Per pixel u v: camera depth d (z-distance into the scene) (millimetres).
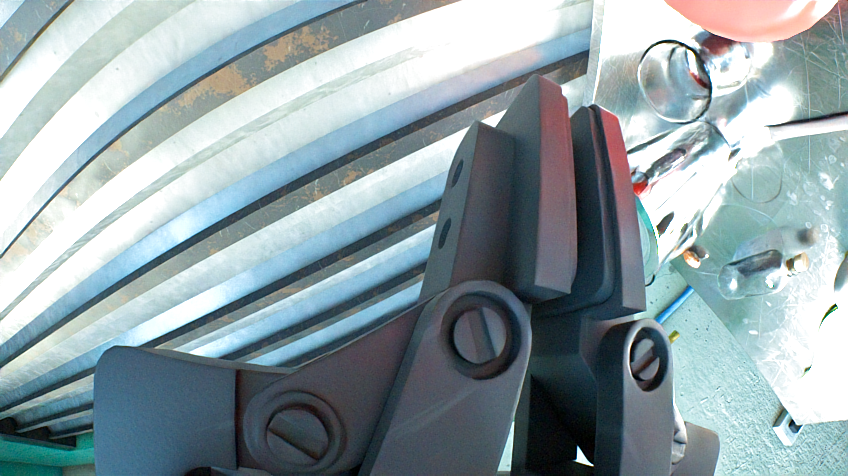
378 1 185
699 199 184
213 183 253
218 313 317
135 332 303
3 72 70
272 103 211
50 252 160
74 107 142
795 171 145
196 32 172
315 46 187
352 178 274
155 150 182
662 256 176
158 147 183
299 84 212
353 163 264
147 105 173
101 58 135
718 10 91
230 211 261
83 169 143
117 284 221
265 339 407
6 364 147
